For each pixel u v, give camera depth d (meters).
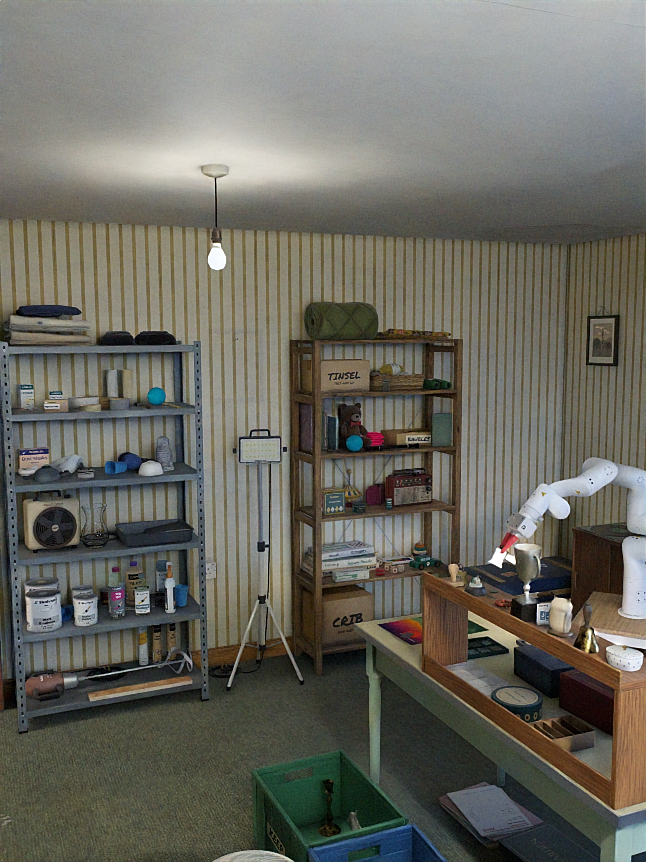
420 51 1.689
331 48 1.669
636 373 4.863
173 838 3.093
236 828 3.154
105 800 3.348
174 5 1.448
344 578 4.582
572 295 5.335
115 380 4.219
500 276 5.177
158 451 4.191
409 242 4.909
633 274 4.845
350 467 4.919
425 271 4.970
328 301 4.751
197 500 4.123
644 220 4.232
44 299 4.161
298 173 2.956
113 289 4.284
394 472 4.774
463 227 4.472
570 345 5.377
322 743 3.806
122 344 3.981
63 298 4.195
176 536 4.124
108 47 1.657
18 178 3.025
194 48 1.665
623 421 4.979
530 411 5.375
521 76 1.856
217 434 4.582
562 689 2.436
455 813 3.224
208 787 3.441
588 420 5.259
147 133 2.362
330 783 3.108
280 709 4.154
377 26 1.551
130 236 4.289
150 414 3.989
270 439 4.347
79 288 4.219
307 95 1.995
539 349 5.350
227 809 3.280
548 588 4.906
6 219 4.054
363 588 4.811
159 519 4.508
